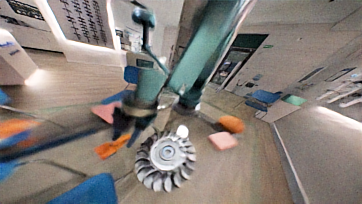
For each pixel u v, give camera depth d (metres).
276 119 1.752
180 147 0.223
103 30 2.617
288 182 0.799
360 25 1.793
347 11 1.804
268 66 3.027
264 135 1.415
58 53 3.281
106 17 2.488
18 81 1.162
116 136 0.197
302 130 1.135
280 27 2.599
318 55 2.339
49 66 1.977
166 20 4.459
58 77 1.610
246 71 3.479
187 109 0.377
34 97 1.038
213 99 2.498
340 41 2.092
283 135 1.317
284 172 0.886
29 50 2.772
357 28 1.881
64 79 1.594
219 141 0.271
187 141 0.254
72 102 1.106
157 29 5.319
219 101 2.458
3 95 0.356
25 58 1.400
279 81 2.969
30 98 1.010
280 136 1.348
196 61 0.130
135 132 0.179
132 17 0.314
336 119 0.926
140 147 0.206
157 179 0.163
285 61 2.744
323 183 0.645
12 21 2.481
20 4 2.544
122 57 2.505
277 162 0.981
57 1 1.903
